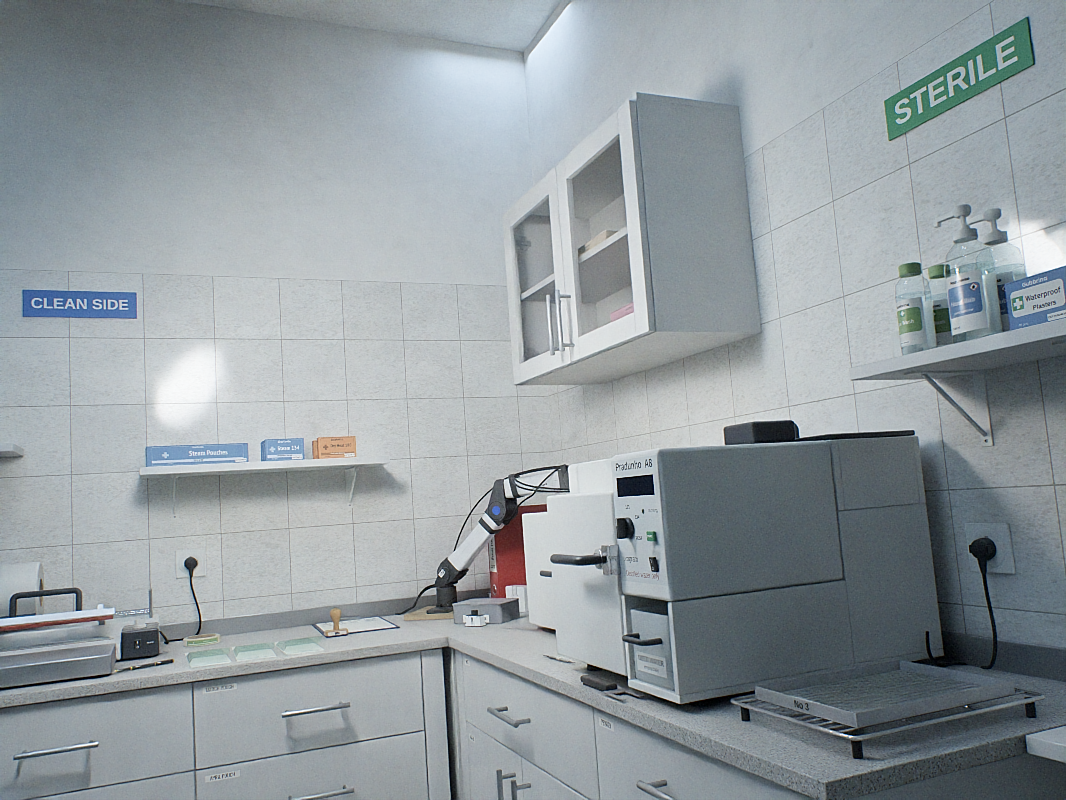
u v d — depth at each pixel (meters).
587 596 1.575
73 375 2.537
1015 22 1.404
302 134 2.892
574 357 2.236
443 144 3.085
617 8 2.596
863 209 1.714
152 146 2.703
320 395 2.807
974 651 1.484
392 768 2.164
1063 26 1.330
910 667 1.330
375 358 2.893
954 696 1.128
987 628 1.478
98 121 2.651
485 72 3.186
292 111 2.889
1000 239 1.328
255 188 2.810
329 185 2.906
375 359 2.892
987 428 1.464
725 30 2.111
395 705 2.186
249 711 2.053
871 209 1.695
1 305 2.488
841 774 0.990
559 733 1.651
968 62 1.481
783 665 1.384
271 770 2.056
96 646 2.161
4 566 2.301
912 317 1.382
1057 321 1.140
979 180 1.472
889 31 1.643
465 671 2.160
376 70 3.022
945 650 1.539
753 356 2.041
